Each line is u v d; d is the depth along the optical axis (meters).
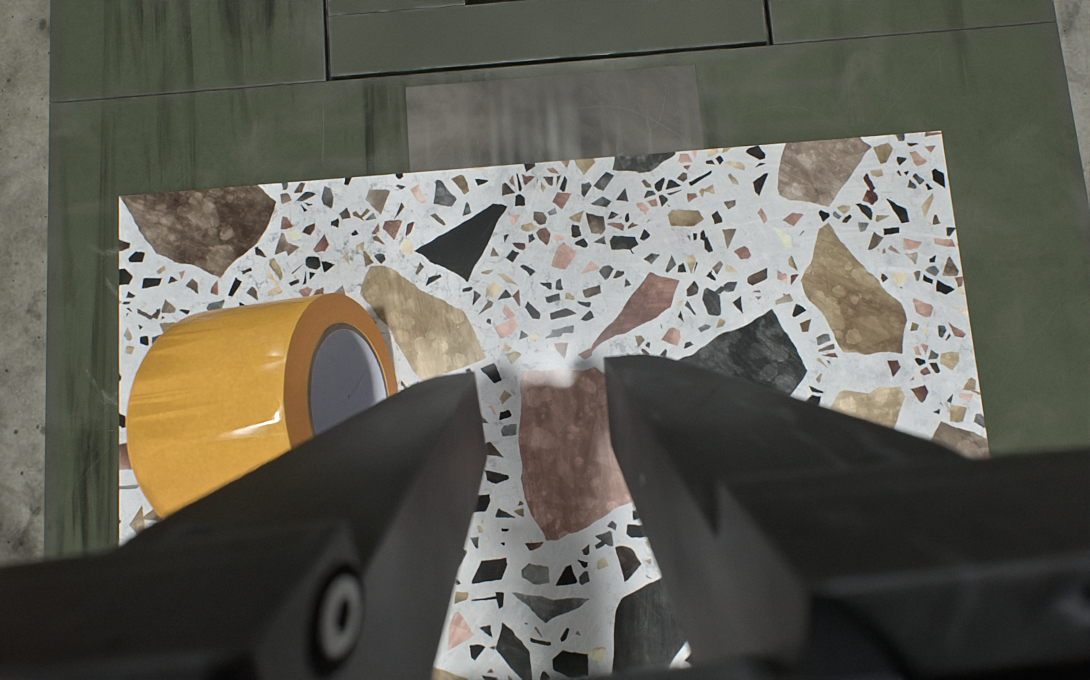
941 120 0.278
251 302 0.273
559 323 0.269
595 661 0.254
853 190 0.273
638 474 0.076
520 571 0.259
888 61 0.281
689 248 0.272
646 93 0.281
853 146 0.275
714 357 0.267
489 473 0.263
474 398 0.104
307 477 0.060
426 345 0.270
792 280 0.270
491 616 0.257
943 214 0.271
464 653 0.256
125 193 0.281
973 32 0.282
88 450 0.269
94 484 0.268
